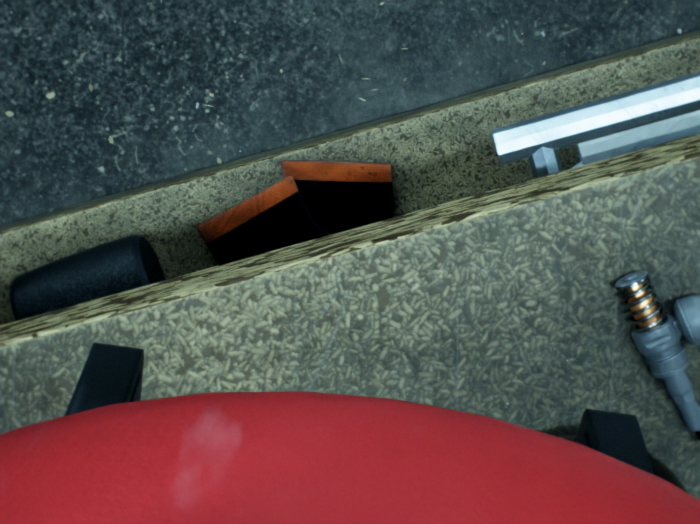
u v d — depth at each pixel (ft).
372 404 0.279
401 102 4.116
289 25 4.088
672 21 4.043
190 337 1.278
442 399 1.280
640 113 1.508
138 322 1.278
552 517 0.247
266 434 0.260
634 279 1.223
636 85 3.359
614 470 0.276
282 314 1.271
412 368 1.275
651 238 1.245
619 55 3.537
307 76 4.113
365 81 4.109
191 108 4.144
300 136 4.146
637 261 1.249
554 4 4.048
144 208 3.461
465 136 3.397
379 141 3.408
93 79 4.139
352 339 1.273
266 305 1.270
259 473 0.246
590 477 0.268
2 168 4.199
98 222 3.472
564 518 0.248
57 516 0.239
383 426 0.267
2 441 0.278
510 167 3.407
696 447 1.278
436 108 3.539
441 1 4.059
